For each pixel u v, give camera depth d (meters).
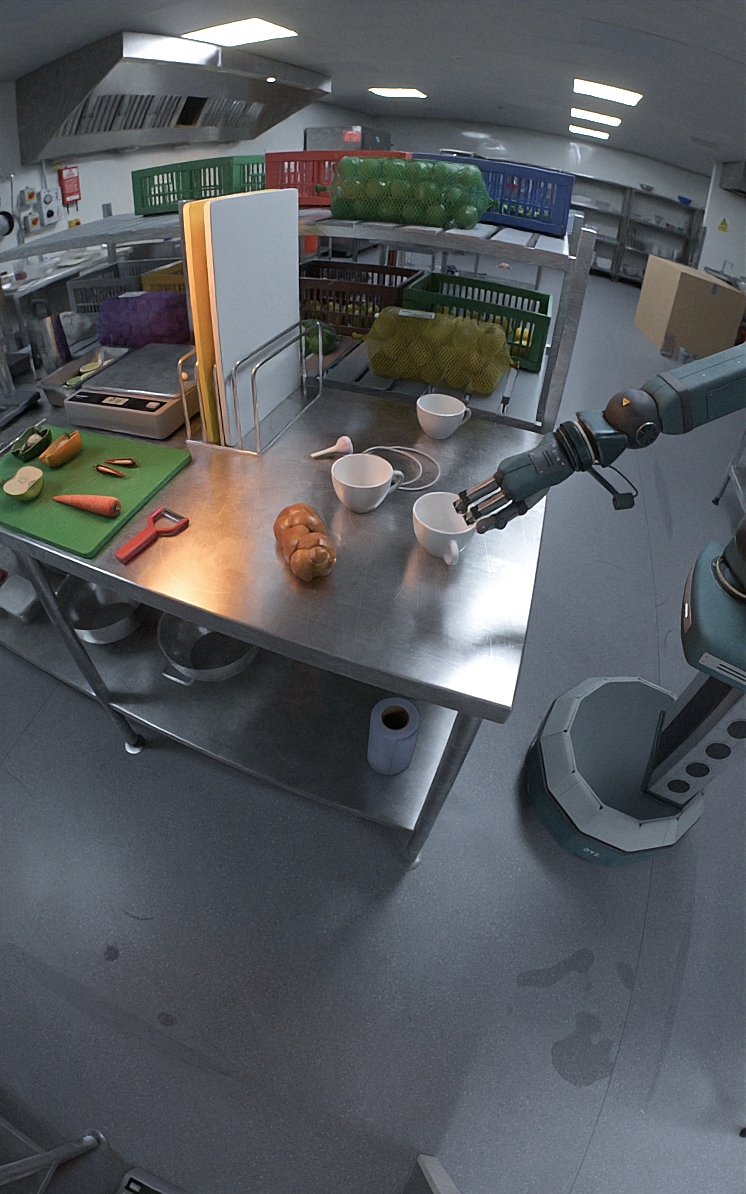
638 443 0.553
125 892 1.114
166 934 1.048
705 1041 0.769
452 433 0.980
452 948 1.066
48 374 1.209
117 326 1.333
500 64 2.599
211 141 3.895
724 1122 0.555
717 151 3.204
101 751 1.410
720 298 3.973
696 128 2.824
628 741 1.222
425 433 0.995
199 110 3.262
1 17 0.856
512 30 1.764
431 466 0.919
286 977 1.001
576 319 0.882
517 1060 0.832
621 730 1.247
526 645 1.776
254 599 0.679
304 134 5.357
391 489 0.830
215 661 1.336
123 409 0.937
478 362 1.091
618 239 7.111
